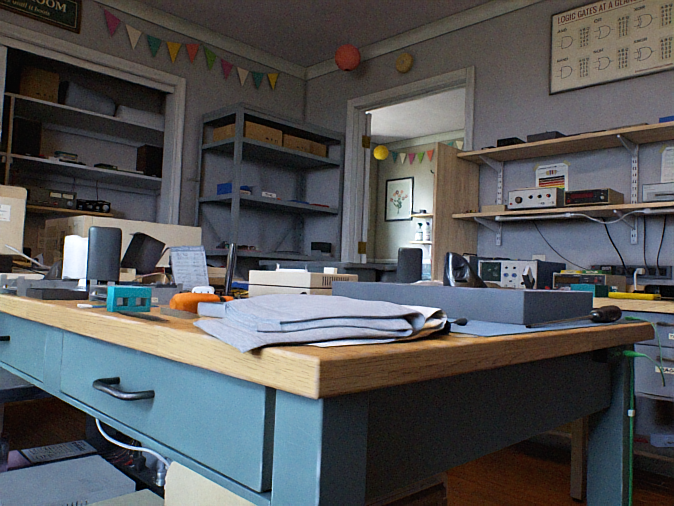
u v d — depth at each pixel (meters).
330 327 0.500
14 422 2.815
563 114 2.865
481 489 2.168
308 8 3.332
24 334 1.005
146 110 4.227
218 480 0.539
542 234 2.902
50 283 1.045
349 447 0.467
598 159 2.724
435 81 3.450
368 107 3.924
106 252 1.014
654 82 2.567
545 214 2.619
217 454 0.543
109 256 1.016
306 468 0.451
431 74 3.489
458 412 0.622
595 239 2.708
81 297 0.962
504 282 2.556
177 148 3.553
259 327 0.490
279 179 4.163
